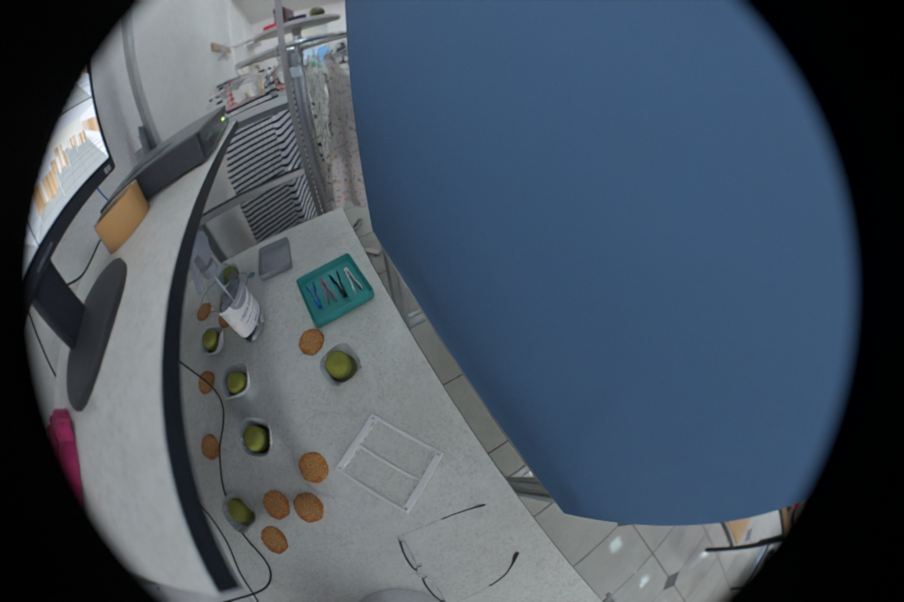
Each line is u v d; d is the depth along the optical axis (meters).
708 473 0.096
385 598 0.191
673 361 0.128
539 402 0.315
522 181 0.200
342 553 0.251
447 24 0.164
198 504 0.056
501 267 0.281
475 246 0.311
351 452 0.355
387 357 0.465
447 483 0.339
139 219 0.163
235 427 0.353
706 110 0.057
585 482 0.270
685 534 0.585
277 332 0.482
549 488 0.387
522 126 0.171
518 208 0.219
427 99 0.257
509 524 0.294
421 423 0.398
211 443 0.317
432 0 0.155
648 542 0.648
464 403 1.227
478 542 0.277
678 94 0.066
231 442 0.334
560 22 0.092
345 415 0.398
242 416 0.369
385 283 1.647
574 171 0.152
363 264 0.594
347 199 1.494
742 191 0.059
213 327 0.447
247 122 0.460
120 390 0.064
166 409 0.072
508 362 0.353
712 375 0.099
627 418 0.180
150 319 0.097
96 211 0.158
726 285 0.082
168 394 0.079
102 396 0.055
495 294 0.315
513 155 0.194
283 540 0.241
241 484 0.290
